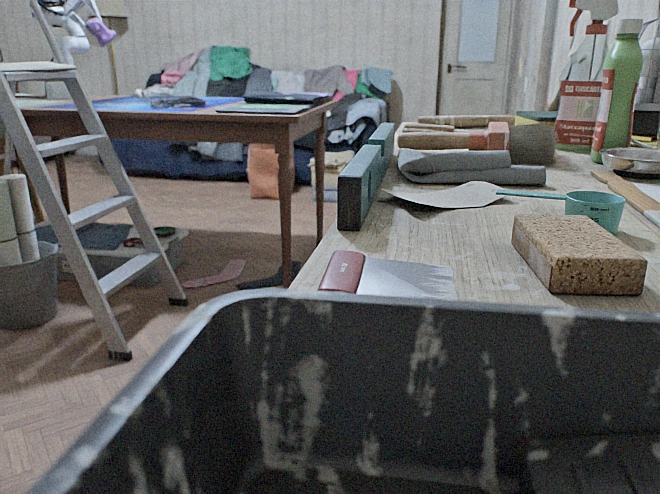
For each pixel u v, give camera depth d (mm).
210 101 2624
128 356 1859
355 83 4561
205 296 2369
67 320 2150
